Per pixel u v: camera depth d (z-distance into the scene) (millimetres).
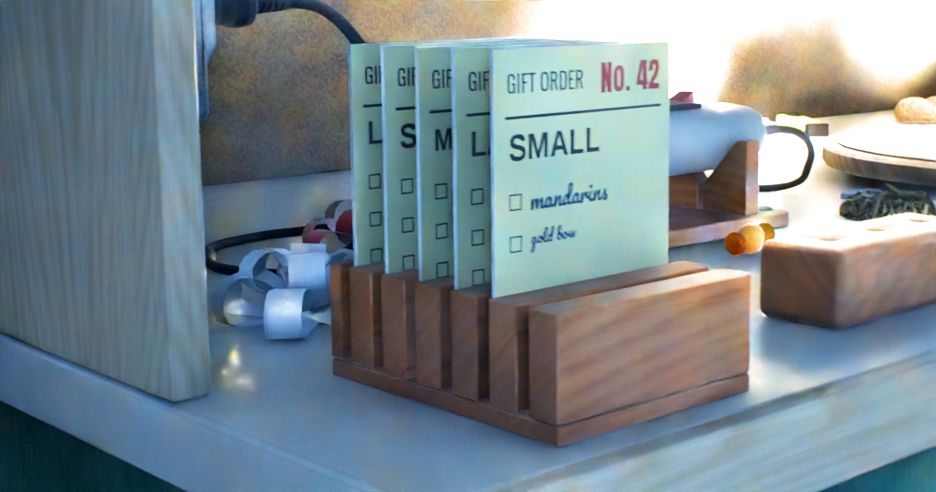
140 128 581
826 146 1246
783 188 1158
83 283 637
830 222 1023
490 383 555
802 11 1757
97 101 606
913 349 668
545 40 647
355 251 621
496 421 555
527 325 544
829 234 740
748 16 1691
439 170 587
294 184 1254
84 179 624
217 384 622
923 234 743
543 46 586
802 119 1632
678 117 959
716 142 975
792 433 579
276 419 571
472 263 576
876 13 1857
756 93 1719
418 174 582
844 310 701
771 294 726
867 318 715
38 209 663
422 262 588
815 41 1781
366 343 612
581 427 538
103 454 722
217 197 1181
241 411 582
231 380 629
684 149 955
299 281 706
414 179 608
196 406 590
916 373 634
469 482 496
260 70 1268
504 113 547
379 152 622
